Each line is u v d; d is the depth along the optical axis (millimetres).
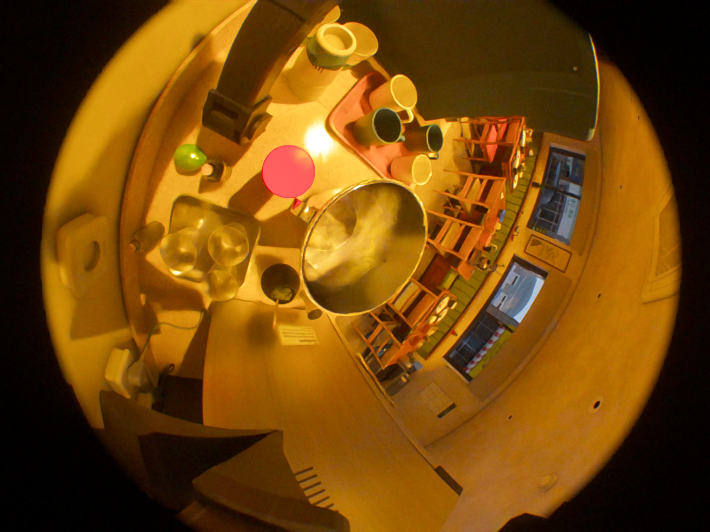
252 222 286
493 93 170
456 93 224
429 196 1862
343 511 58
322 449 142
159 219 176
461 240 2253
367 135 274
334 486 92
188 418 211
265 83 95
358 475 117
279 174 136
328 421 193
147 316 201
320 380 267
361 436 186
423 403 2152
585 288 874
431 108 309
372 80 254
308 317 389
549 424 331
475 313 2157
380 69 249
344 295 305
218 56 96
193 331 296
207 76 110
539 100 111
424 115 348
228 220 264
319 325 430
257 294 369
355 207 405
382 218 351
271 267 322
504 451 465
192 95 115
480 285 2150
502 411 1018
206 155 188
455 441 1226
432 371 2299
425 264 2546
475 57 121
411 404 2281
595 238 920
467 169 2060
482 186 1392
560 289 1276
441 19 78
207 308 303
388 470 133
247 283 343
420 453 176
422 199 1819
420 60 184
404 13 89
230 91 87
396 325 1980
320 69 140
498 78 133
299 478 89
